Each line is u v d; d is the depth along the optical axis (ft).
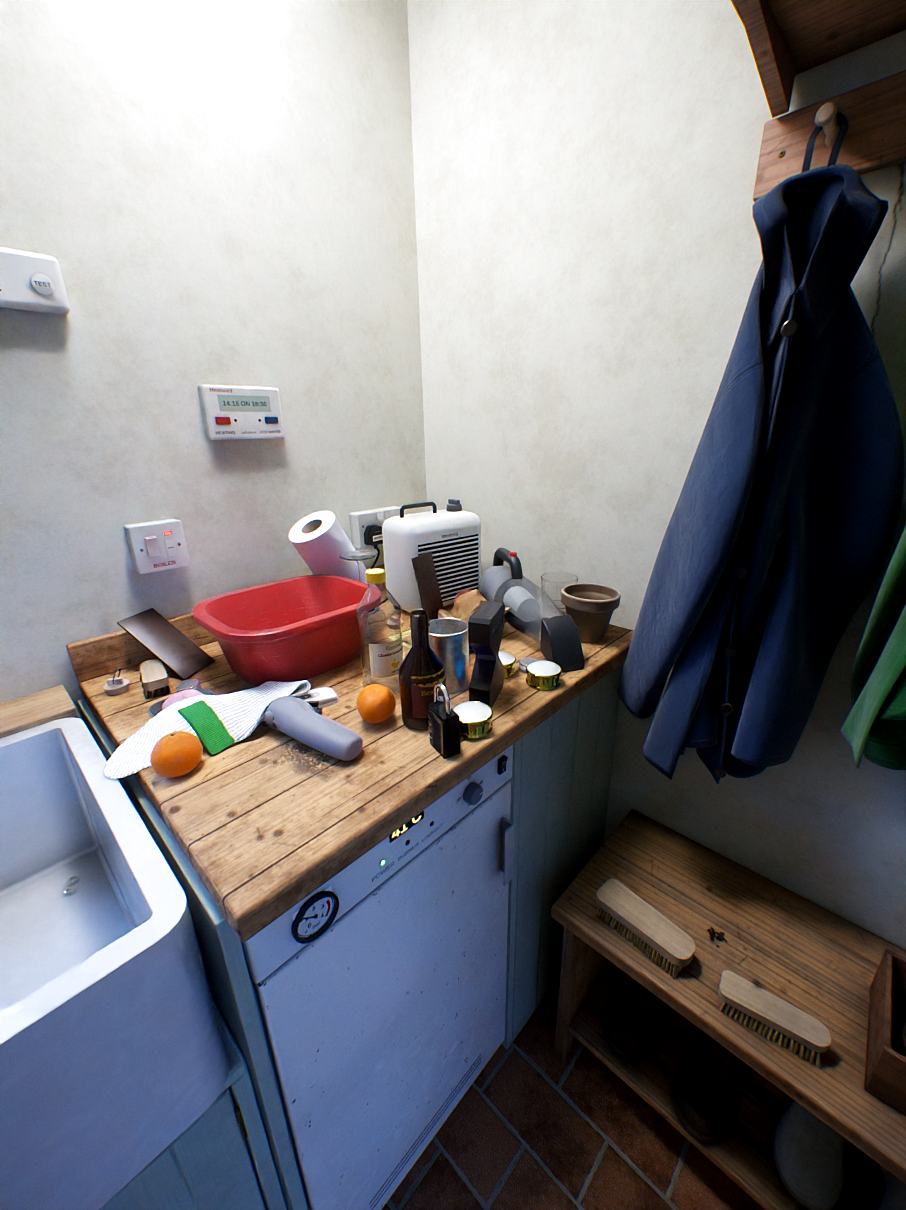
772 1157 3.038
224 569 3.297
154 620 2.965
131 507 2.830
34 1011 1.232
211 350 2.944
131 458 2.776
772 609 2.360
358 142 3.298
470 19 3.058
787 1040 2.303
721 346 2.602
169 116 2.557
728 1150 2.794
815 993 2.537
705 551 2.299
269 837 1.709
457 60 3.186
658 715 2.820
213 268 2.855
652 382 2.887
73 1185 1.394
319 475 3.648
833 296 1.982
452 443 4.092
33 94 2.199
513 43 2.920
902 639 1.973
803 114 2.117
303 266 3.222
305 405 3.447
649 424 2.961
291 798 1.889
